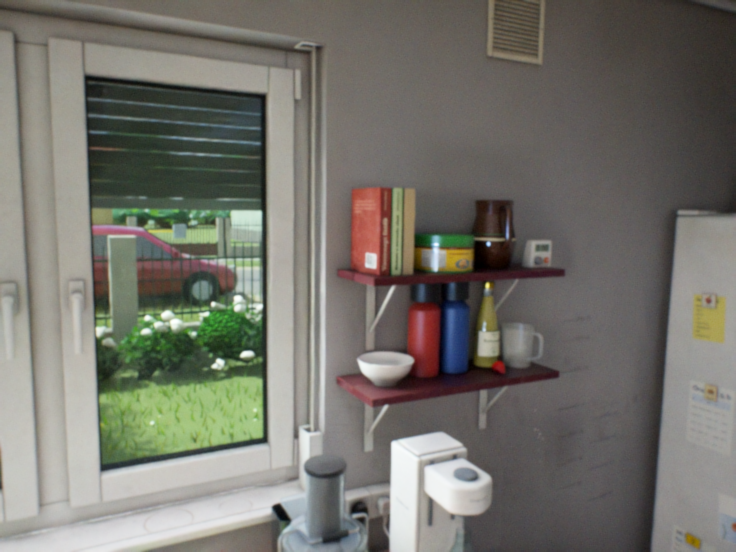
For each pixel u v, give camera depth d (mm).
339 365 1485
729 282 1777
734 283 1764
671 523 1986
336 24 1380
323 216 1434
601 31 1771
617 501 2054
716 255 1810
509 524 1824
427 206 1554
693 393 1896
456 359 1510
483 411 1704
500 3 1584
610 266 1905
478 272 1411
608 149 1841
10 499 1259
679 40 1936
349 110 1420
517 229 1706
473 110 1588
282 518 1459
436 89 1527
